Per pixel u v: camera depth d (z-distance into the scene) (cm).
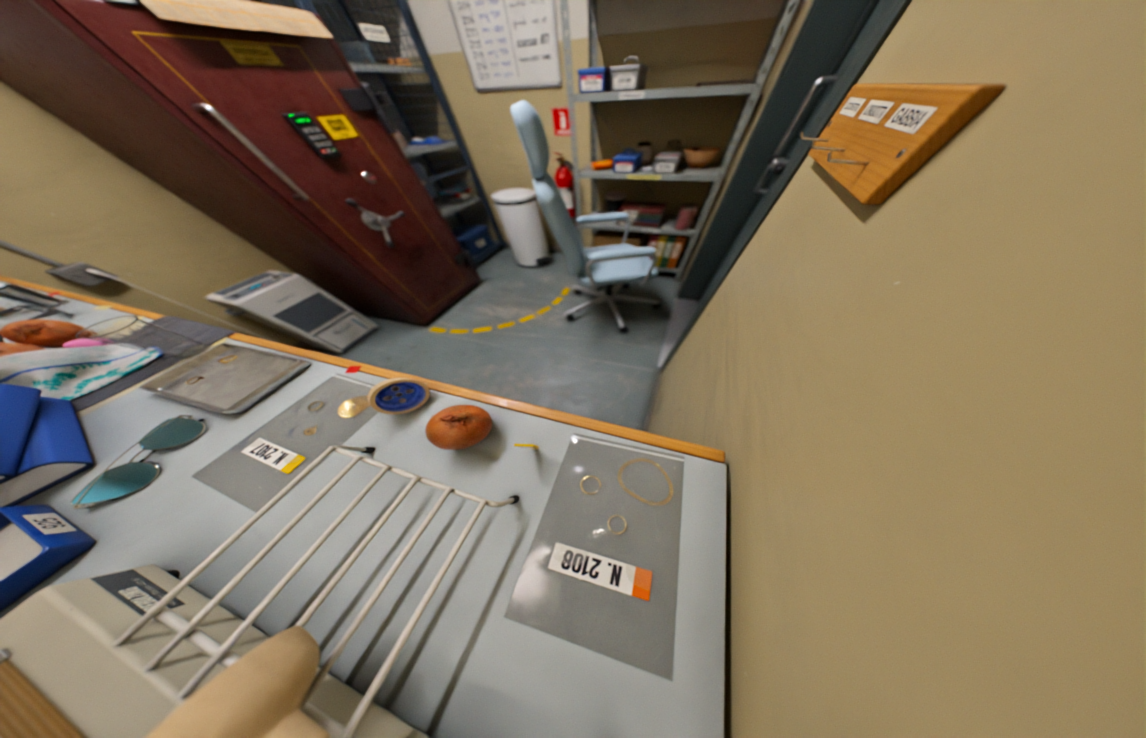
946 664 9.8
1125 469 7.7
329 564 24.2
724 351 47.0
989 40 16.7
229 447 33.1
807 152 39.4
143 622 17.7
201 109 71.1
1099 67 11.2
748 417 30.6
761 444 26.2
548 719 17.7
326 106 95.2
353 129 104.4
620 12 111.5
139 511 28.2
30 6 53.3
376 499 28.0
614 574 22.7
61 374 39.8
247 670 13.4
